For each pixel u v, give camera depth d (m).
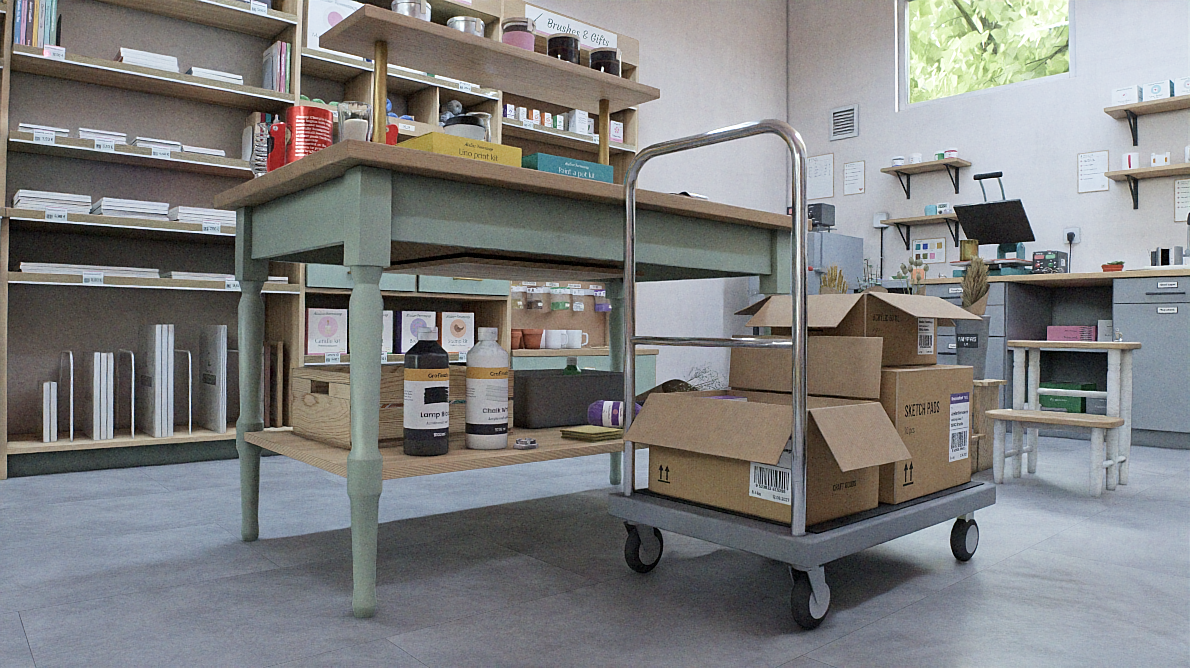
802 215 1.275
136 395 3.013
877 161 5.222
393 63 1.548
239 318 1.796
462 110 3.962
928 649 1.224
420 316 3.443
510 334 3.691
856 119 5.326
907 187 5.056
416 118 3.688
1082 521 2.066
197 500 2.210
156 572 1.551
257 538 1.820
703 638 1.273
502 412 1.599
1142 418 3.467
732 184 5.362
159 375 2.749
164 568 1.579
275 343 3.088
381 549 1.764
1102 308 4.175
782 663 1.175
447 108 3.668
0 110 2.574
